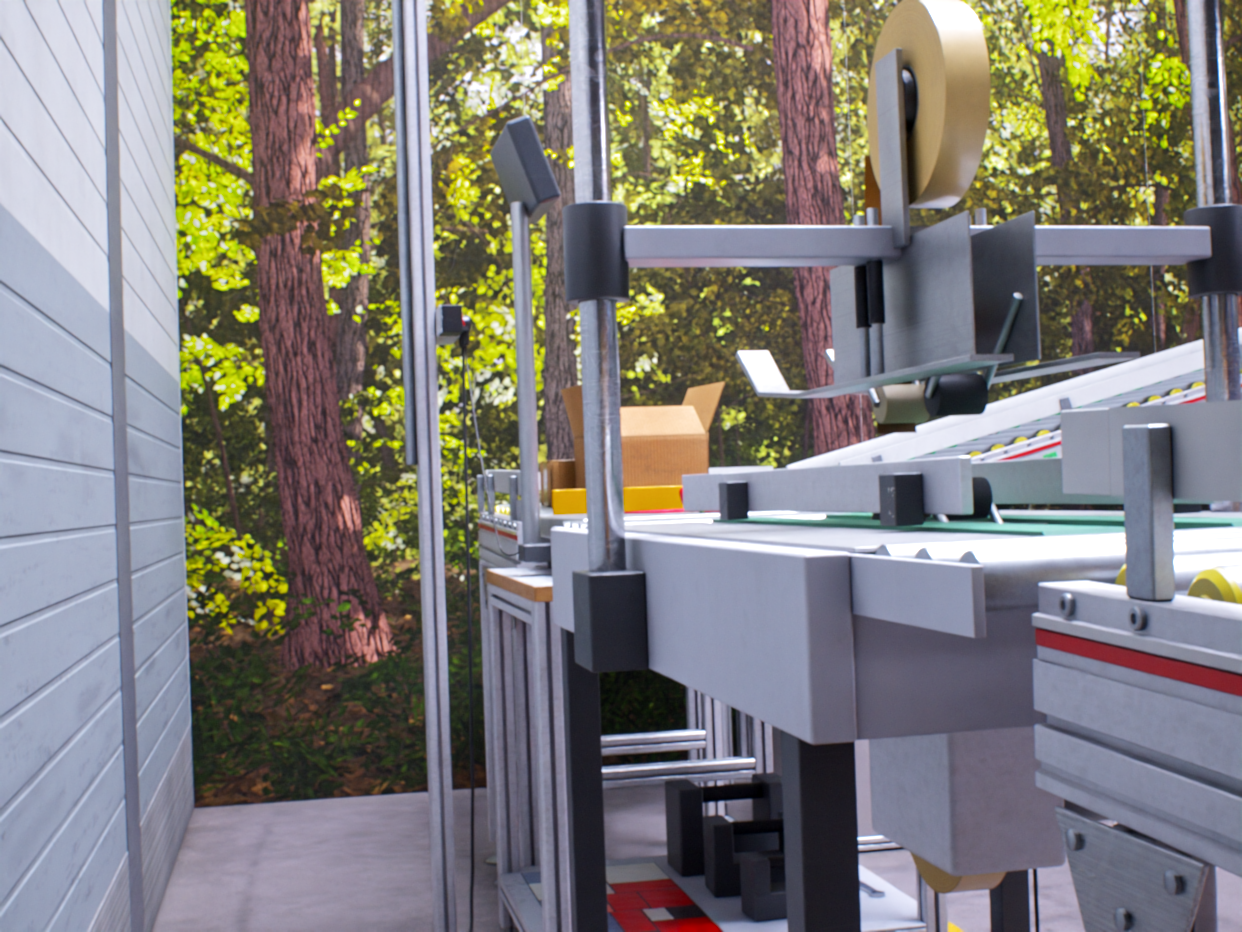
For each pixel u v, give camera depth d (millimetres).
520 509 3094
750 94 4926
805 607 1088
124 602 2946
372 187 4682
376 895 3459
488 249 4747
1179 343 5203
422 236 3012
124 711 2881
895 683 1106
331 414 4641
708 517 2328
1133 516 796
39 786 1954
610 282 1604
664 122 4868
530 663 3120
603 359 1614
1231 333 1760
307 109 4650
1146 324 5180
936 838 1238
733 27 4921
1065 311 5122
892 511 1404
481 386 4732
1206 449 754
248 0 4623
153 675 3491
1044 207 5117
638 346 4832
